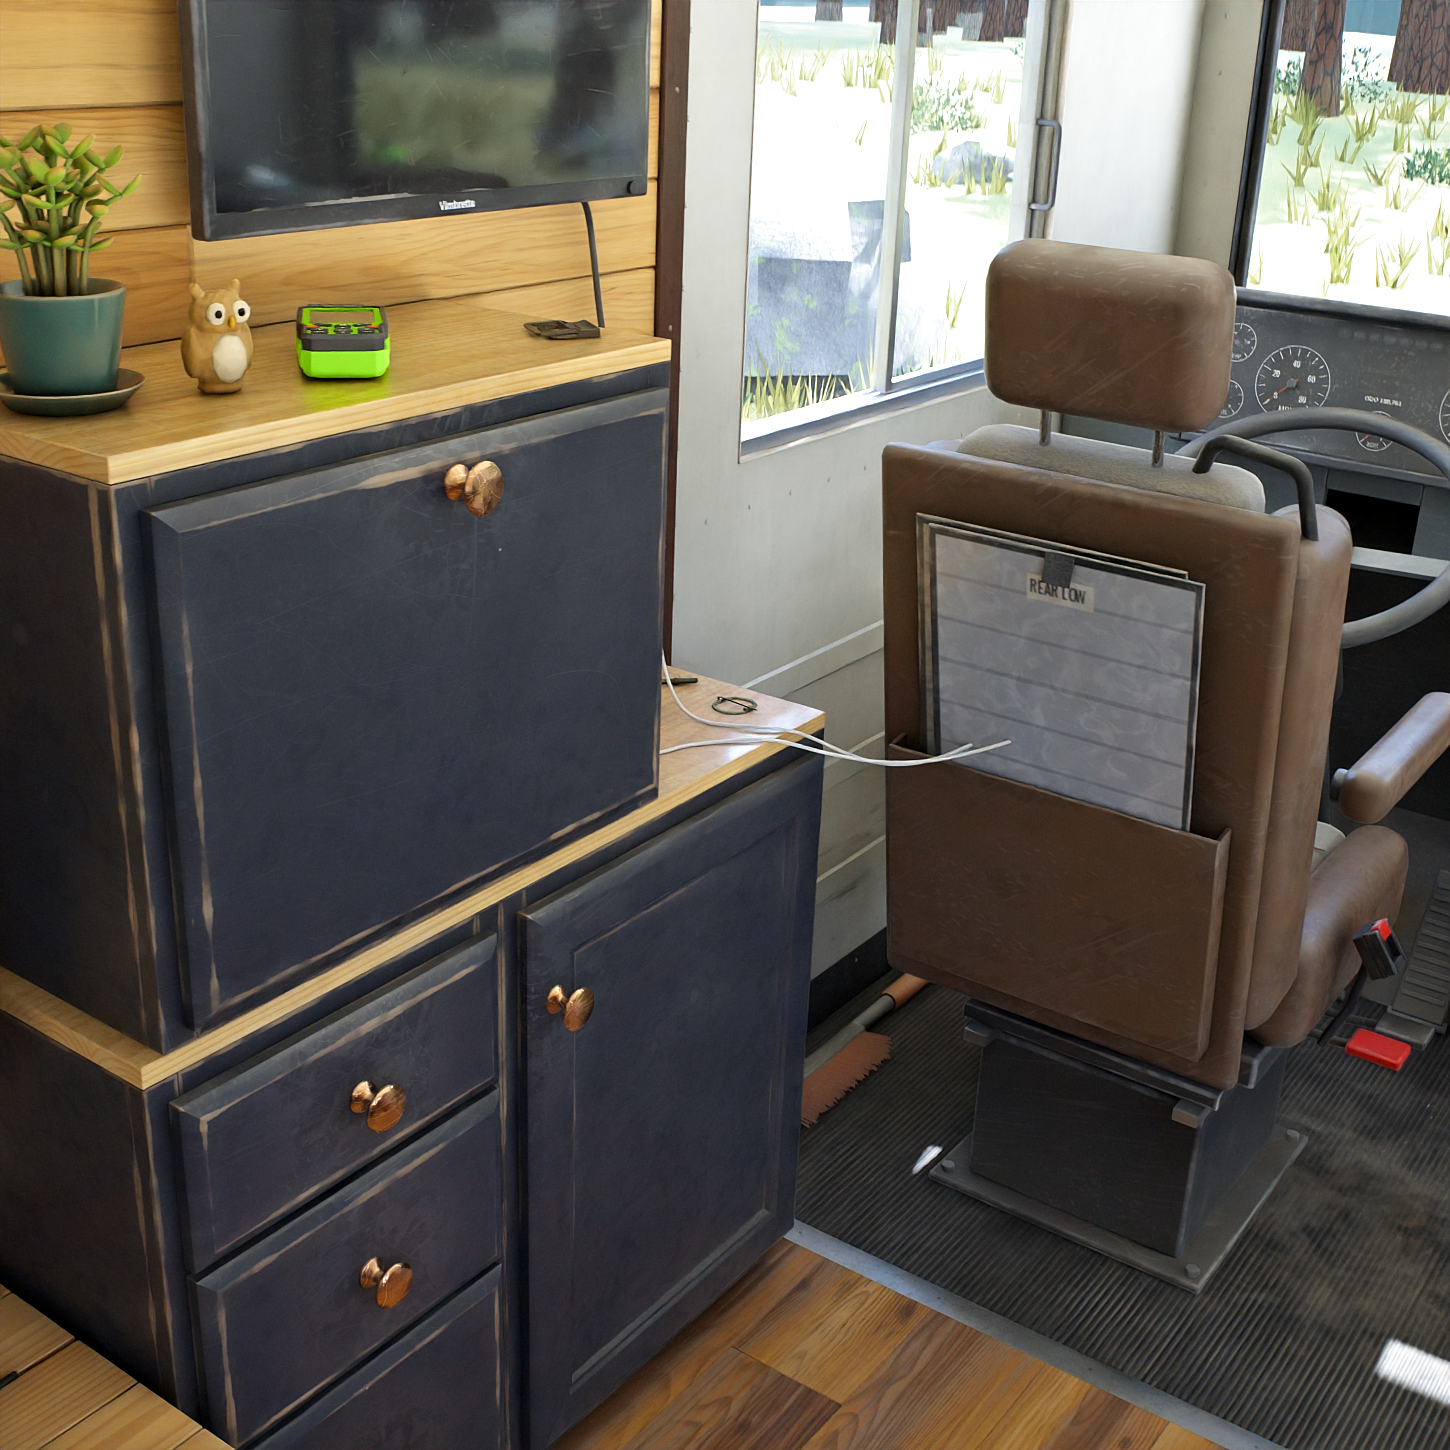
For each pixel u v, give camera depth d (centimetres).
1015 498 176.1
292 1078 133.8
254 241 148.5
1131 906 185.4
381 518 126.8
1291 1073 264.0
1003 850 192.3
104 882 123.2
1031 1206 230.6
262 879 126.1
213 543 115.0
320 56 140.4
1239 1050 190.9
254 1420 140.0
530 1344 171.9
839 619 245.1
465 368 137.7
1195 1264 220.9
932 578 181.5
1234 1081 192.9
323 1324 144.1
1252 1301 216.6
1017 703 182.8
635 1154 179.3
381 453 127.2
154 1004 124.0
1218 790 176.9
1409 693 294.0
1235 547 164.3
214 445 115.5
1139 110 283.0
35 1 127.0
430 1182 151.1
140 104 136.5
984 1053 229.4
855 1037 263.6
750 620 226.6
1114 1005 192.6
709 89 192.8
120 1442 129.8
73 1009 130.5
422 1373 157.2
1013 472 175.5
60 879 126.6
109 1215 132.7
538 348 146.3
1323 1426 197.4
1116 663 173.1
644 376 150.6
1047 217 267.7
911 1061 263.3
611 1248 180.1
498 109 157.9
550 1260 169.7
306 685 124.9
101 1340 139.6
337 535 123.7
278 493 118.8
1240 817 176.7
